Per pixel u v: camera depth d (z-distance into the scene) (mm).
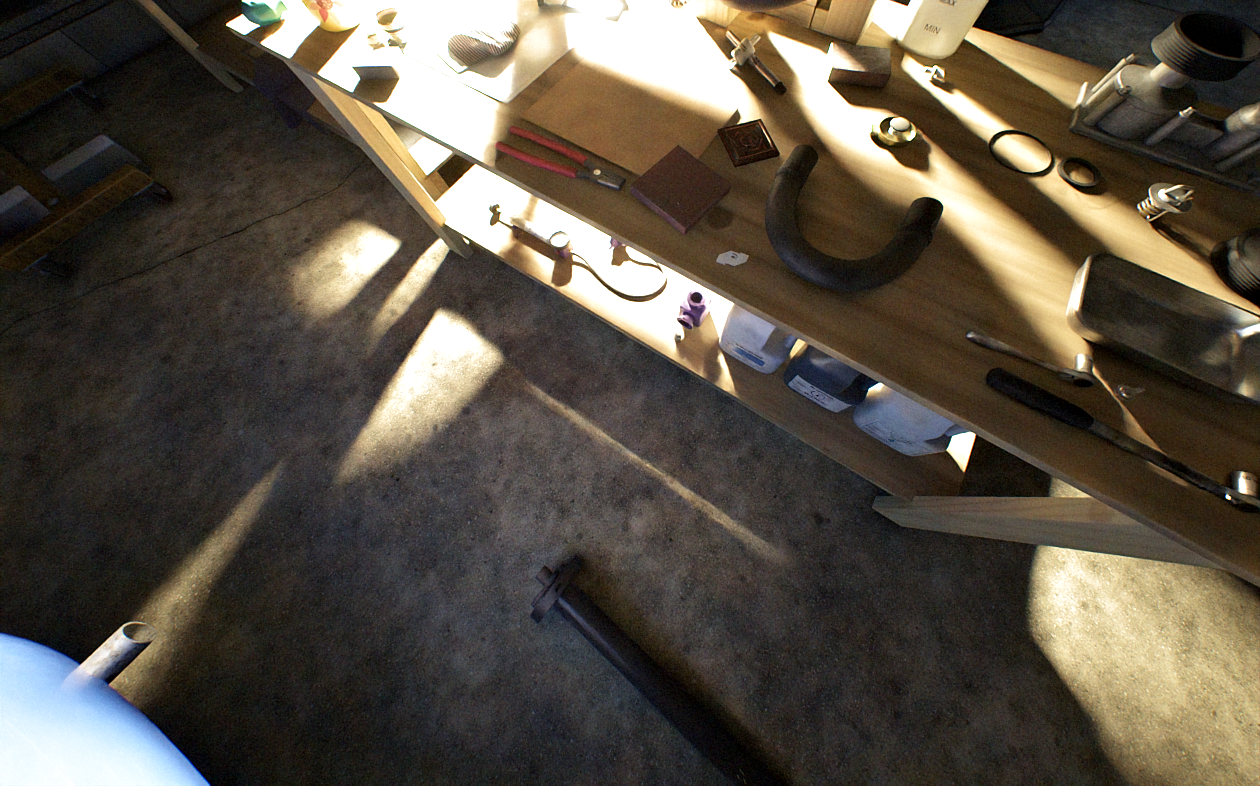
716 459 1203
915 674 995
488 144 649
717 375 1104
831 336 510
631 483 1178
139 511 1155
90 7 1819
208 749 946
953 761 930
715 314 1180
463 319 1396
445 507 1154
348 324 1391
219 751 944
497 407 1271
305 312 1411
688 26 772
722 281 543
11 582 1085
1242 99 1822
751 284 541
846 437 1035
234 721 966
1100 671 995
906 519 1042
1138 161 626
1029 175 616
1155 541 503
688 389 1291
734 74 715
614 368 1321
